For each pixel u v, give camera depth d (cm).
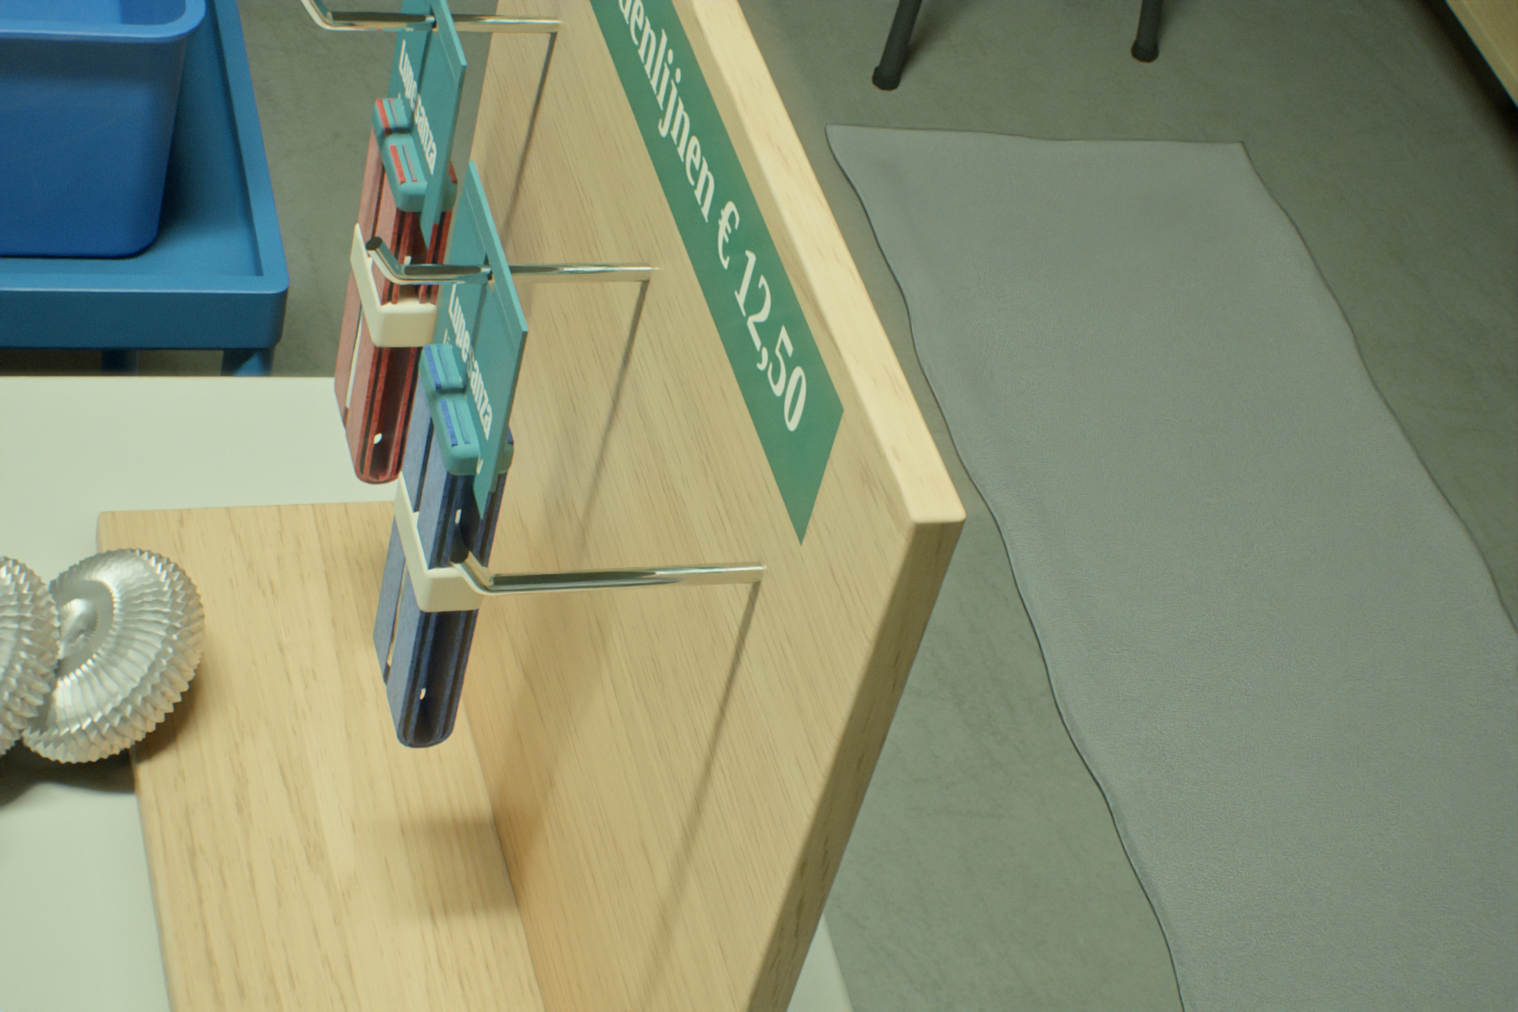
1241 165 290.2
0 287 131.3
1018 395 256.5
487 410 87.7
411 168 98.0
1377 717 236.2
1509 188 299.9
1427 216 292.8
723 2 84.1
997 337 261.9
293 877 105.8
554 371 99.3
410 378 104.0
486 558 92.6
